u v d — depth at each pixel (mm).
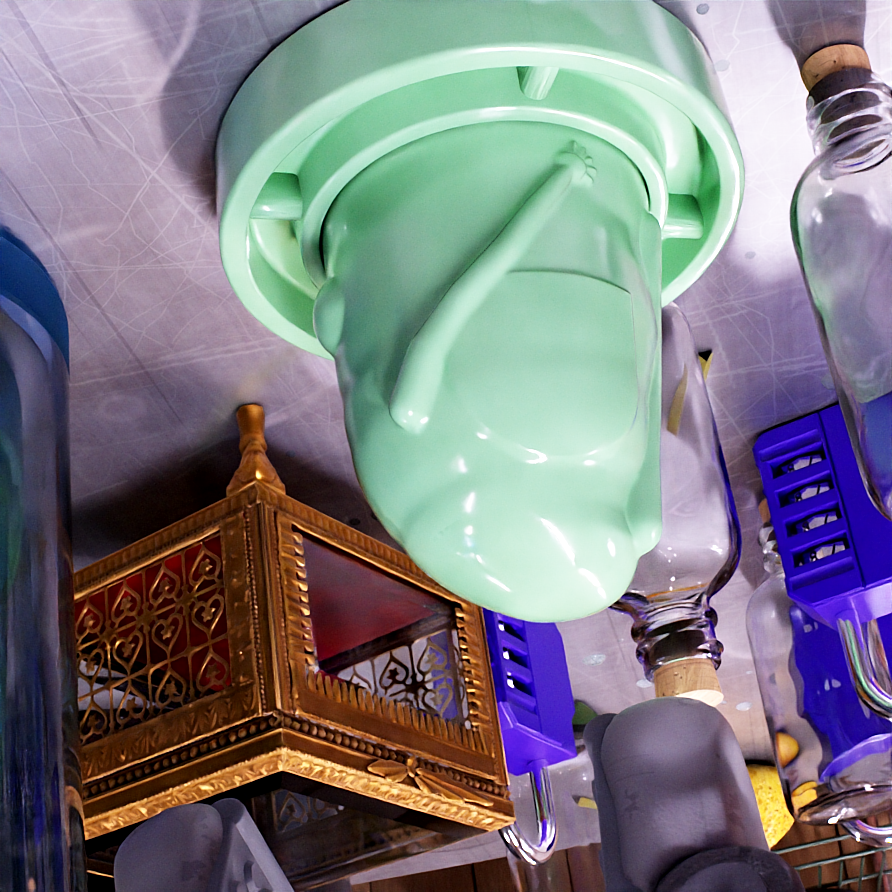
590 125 312
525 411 284
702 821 131
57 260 361
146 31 304
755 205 379
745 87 342
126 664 417
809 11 323
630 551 294
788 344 435
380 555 446
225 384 415
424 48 291
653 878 128
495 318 289
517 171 304
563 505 285
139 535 479
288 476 460
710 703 368
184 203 350
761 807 740
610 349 295
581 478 288
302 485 466
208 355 402
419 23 294
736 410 462
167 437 433
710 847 129
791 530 467
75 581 439
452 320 288
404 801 416
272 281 353
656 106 326
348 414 307
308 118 299
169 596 416
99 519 467
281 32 310
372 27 297
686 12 319
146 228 356
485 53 291
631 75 301
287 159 325
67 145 328
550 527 285
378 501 301
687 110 311
